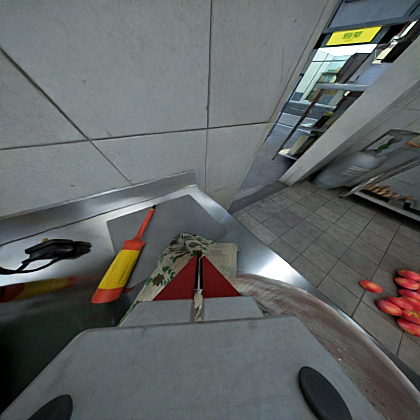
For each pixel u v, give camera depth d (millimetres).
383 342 507
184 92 144
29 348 116
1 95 90
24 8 71
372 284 608
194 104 161
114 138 149
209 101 167
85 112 118
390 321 555
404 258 777
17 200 152
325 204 1101
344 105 1324
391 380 68
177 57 118
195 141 211
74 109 113
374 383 74
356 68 847
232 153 293
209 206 261
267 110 233
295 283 167
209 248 115
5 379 104
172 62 119
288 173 1203
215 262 95
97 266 168
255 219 932
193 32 110
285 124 3375
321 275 676
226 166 330
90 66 98
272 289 112
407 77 527
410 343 509
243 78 164
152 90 129
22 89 92
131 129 149
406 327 518
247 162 370
